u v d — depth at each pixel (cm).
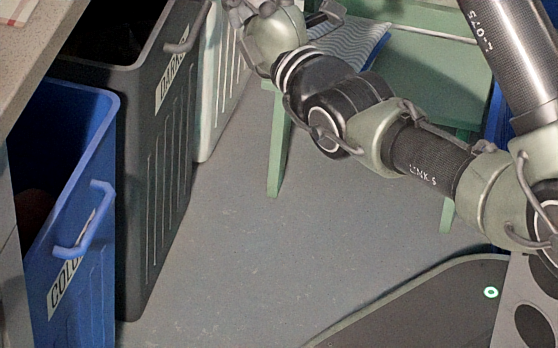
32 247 161.8
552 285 144.2
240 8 150.1
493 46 114.5
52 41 135.2
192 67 220.7
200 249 239.2
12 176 195.9
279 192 250.1
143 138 199.5
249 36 146.2
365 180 253.8
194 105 230.5
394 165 135.7
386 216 247.9
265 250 240.1
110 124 180.2
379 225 246.2
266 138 259.8
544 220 114.5
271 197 249.1
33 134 189.4
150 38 190.0
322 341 194.0
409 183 254.1
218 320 228.5
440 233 245.9
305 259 239.3
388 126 135.0
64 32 138.1
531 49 113.5
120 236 210.7
